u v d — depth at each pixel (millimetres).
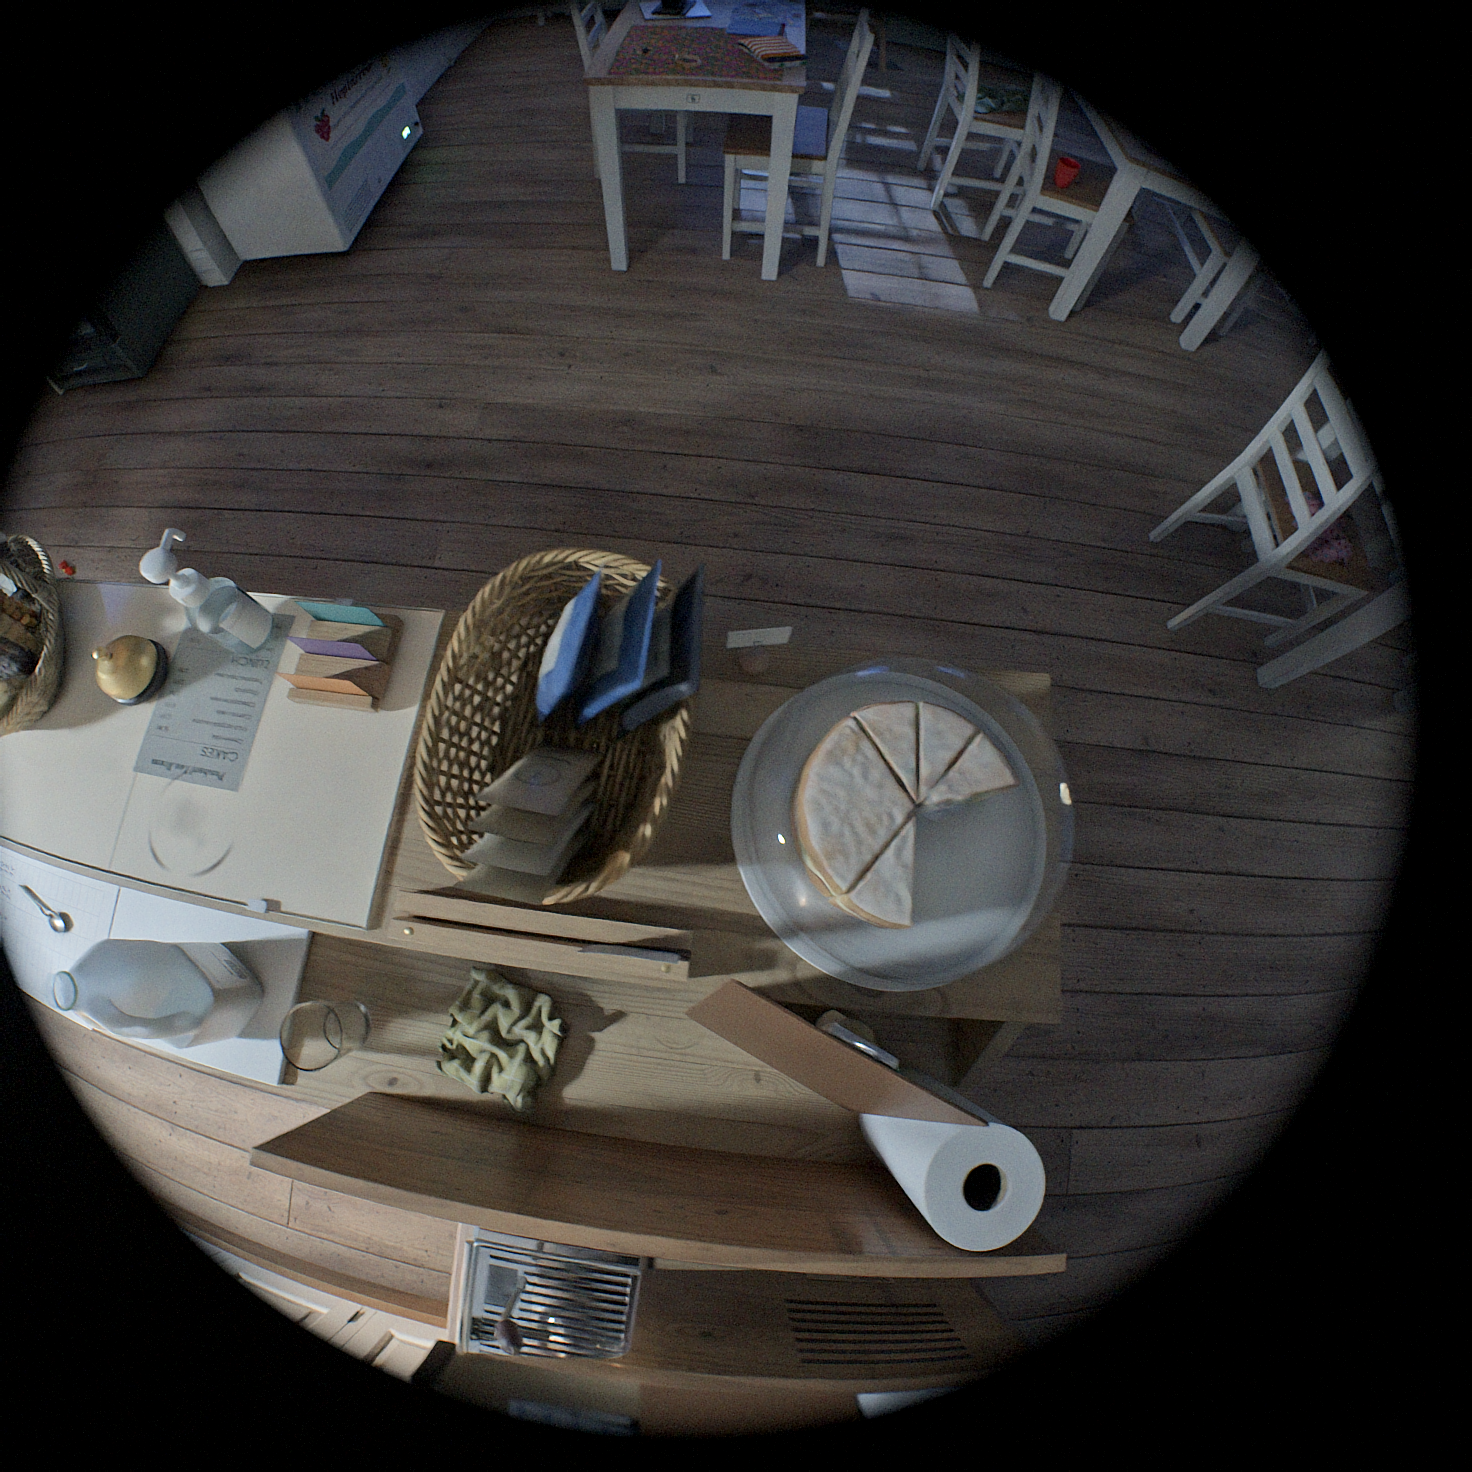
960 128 2194
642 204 2559
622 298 2361
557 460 2111
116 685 627
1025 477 2091
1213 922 1627
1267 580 1974
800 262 2429
